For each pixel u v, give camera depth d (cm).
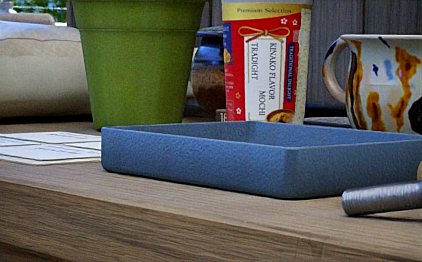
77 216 58.1
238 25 76.8
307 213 51.3
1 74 101.0
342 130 68.2
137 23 91.7
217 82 106.1
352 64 74.1
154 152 62.7
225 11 77.8
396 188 49.1
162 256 53.0
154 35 92.4
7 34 105.3
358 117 73.4
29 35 106.8
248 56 76.6
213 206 53.1
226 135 72.9
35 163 69.3
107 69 93.3
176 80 94.5
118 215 55.4
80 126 102.5
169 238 52.5
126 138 64.6
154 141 62.7
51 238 60.0
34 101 103.7
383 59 71.9
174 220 52.2
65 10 2180.2
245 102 77.1
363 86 72.7
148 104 93.6
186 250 51.6
